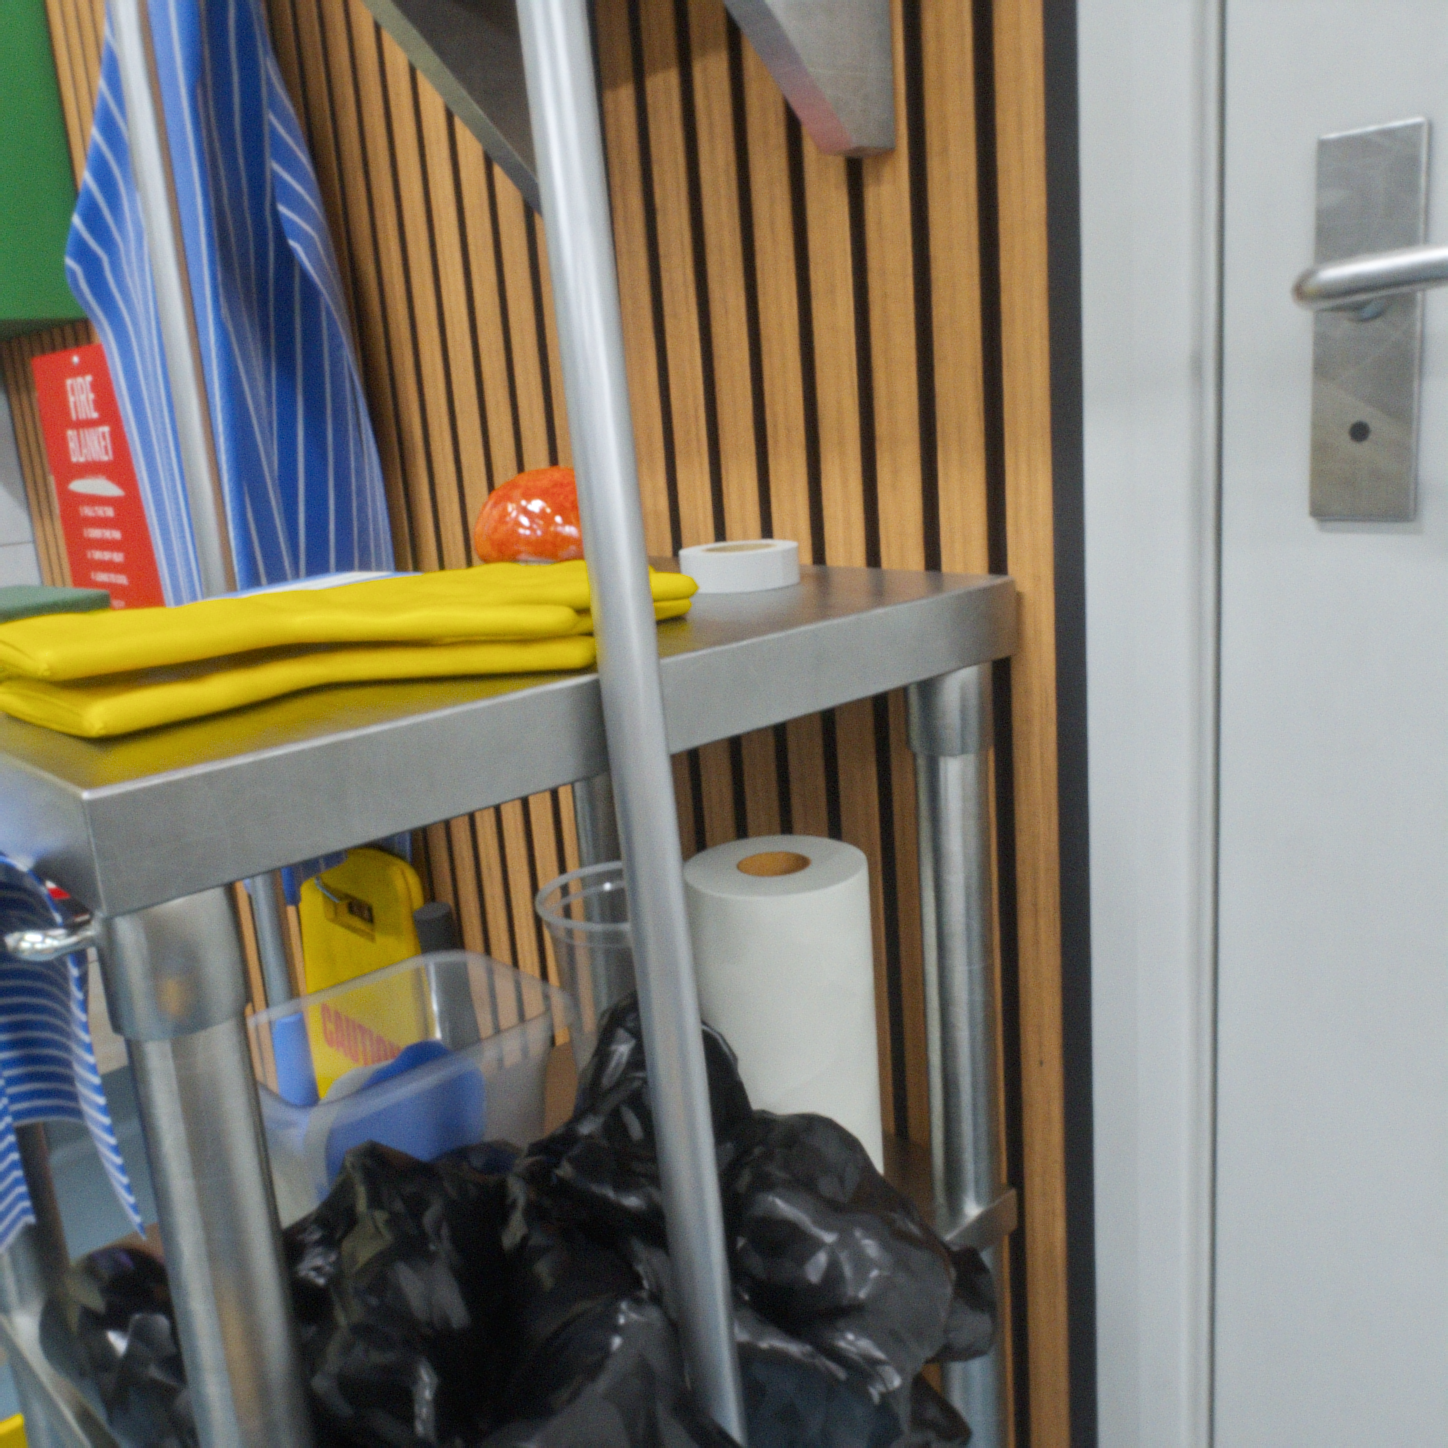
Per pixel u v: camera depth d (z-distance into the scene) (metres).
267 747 0.441
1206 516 0.616
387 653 0.533
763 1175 0.640
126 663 0.478
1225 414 0.601
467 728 0.486
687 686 0.553
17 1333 0.707
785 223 0.762
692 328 0.834
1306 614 0.593
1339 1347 0.655
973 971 0.722
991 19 0.655
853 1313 0.579
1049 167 0.632
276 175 1.015
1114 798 0.665
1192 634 0.626
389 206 1.053
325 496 1.152
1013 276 0.662
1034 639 0.696
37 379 1.518
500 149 0.825
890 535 0.752
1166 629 0.629
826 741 0.830
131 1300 0.624
